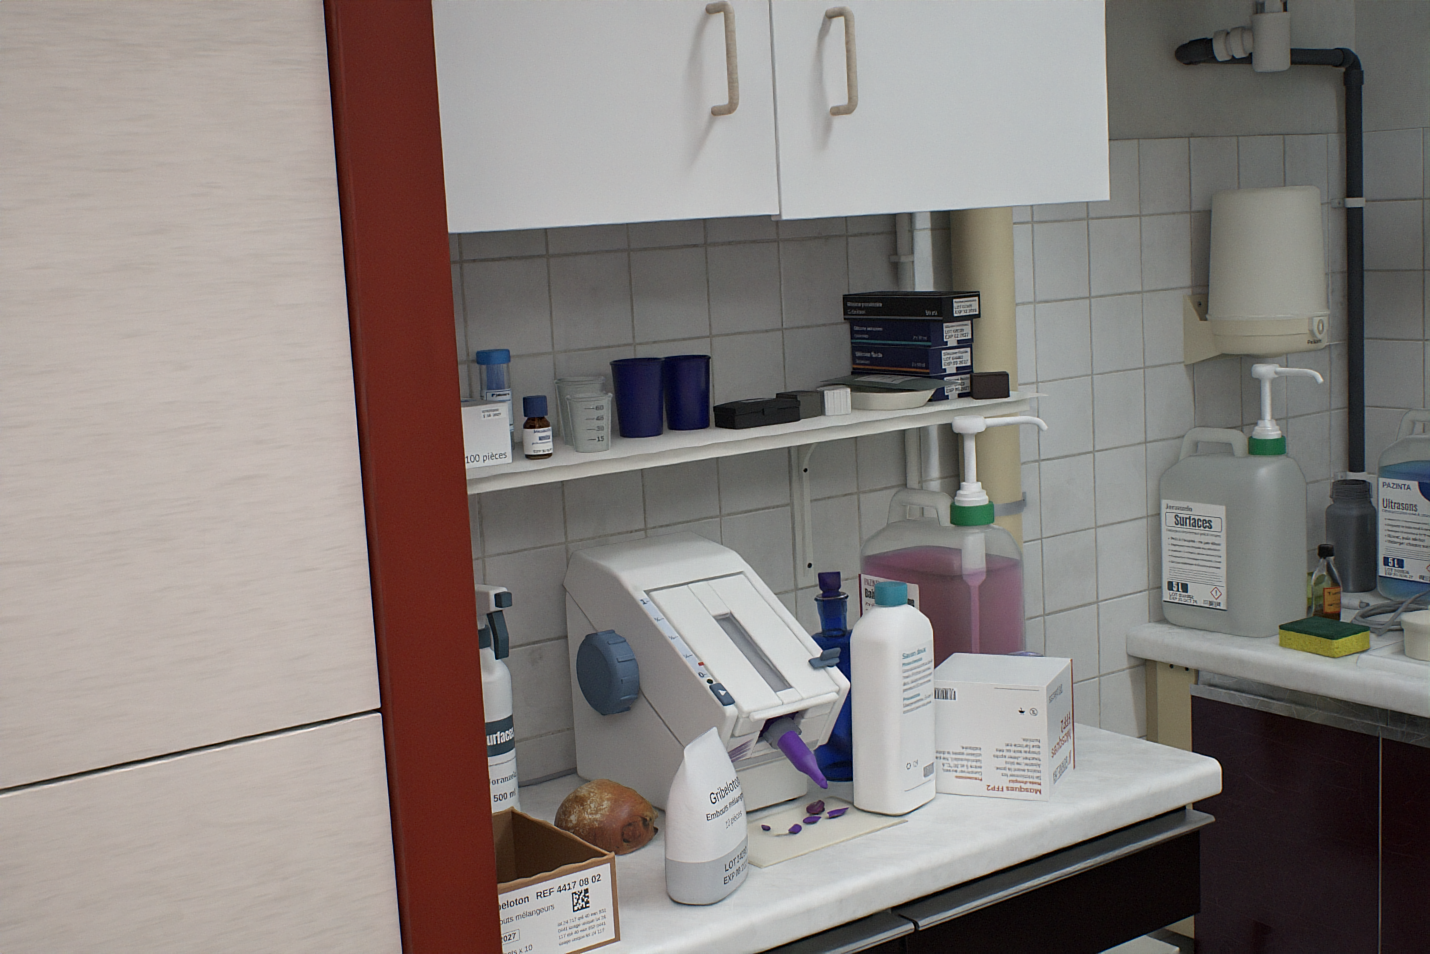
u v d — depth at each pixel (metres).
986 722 1.953
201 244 1.303
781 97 1.825
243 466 1.336
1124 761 2.061
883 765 1.907
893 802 1.909
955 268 2.372
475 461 1.857
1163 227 2.654
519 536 2.076
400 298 1.380
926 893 1.800
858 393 2.172
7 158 1.221
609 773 2.031
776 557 2.293
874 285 2.347
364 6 1.343
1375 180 2.884
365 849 1.419
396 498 1.393
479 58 1.629
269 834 1.372
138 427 1.288
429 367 1.399
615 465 1.904
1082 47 2.063
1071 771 2.029
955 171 1.968
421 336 1.393
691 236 2.177
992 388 2.219
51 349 1.249
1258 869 2.562
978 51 1.972
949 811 1.927
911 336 2.233
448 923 1.450
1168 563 2.658
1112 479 2.636
